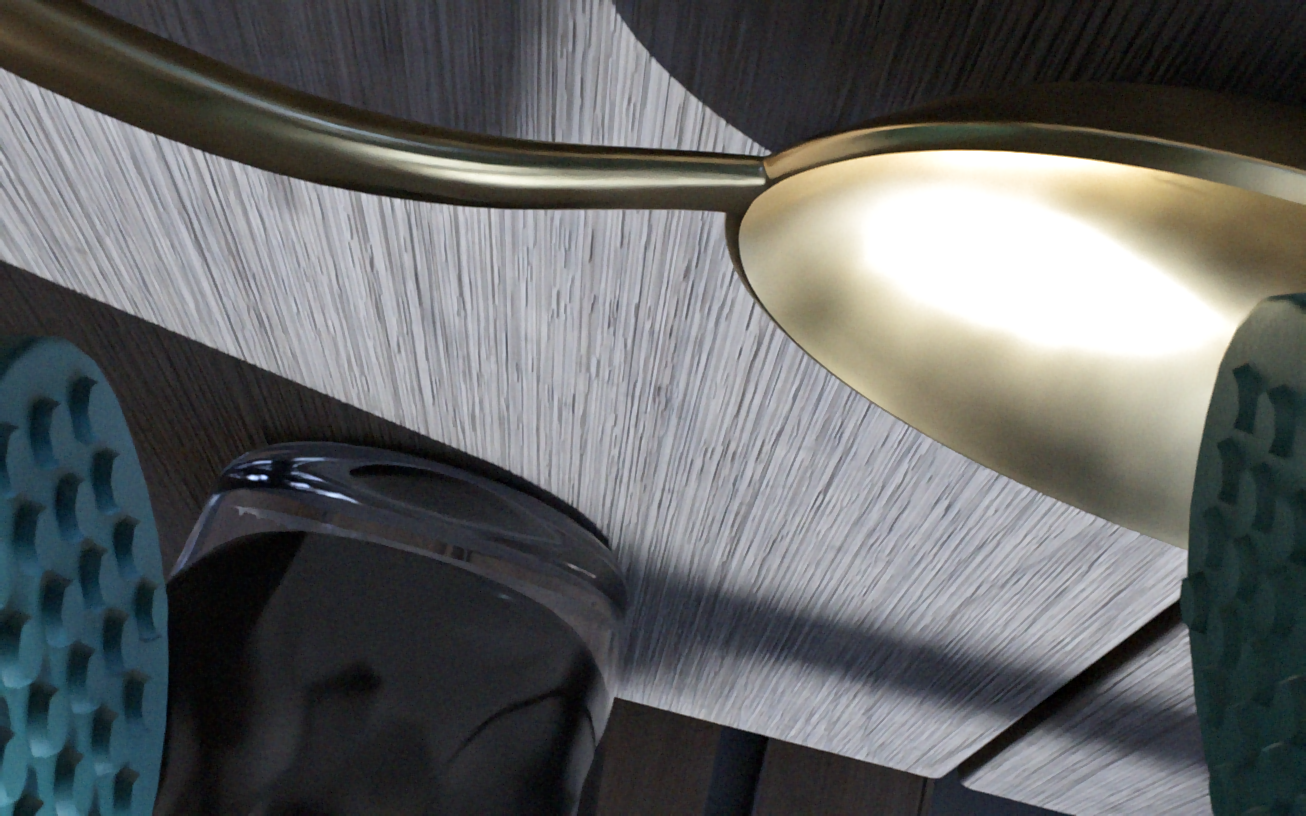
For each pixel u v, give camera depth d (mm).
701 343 177
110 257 194
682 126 139
